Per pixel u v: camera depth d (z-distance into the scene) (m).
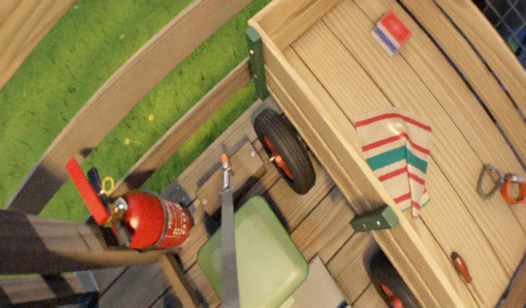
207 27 0.564
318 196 0.952
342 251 0.910
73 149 0.487
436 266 0.422
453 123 0.671
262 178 0.968
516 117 0.577
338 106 0.691
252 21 0.527
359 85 0.695
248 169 0.853
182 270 0.902
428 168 0.646
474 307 0.567
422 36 0.729
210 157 0.988
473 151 0.659
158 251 0.736
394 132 0.665
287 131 0.730
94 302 0.875
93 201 0.423
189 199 0.956
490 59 0.569
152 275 0.898
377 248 0.909
